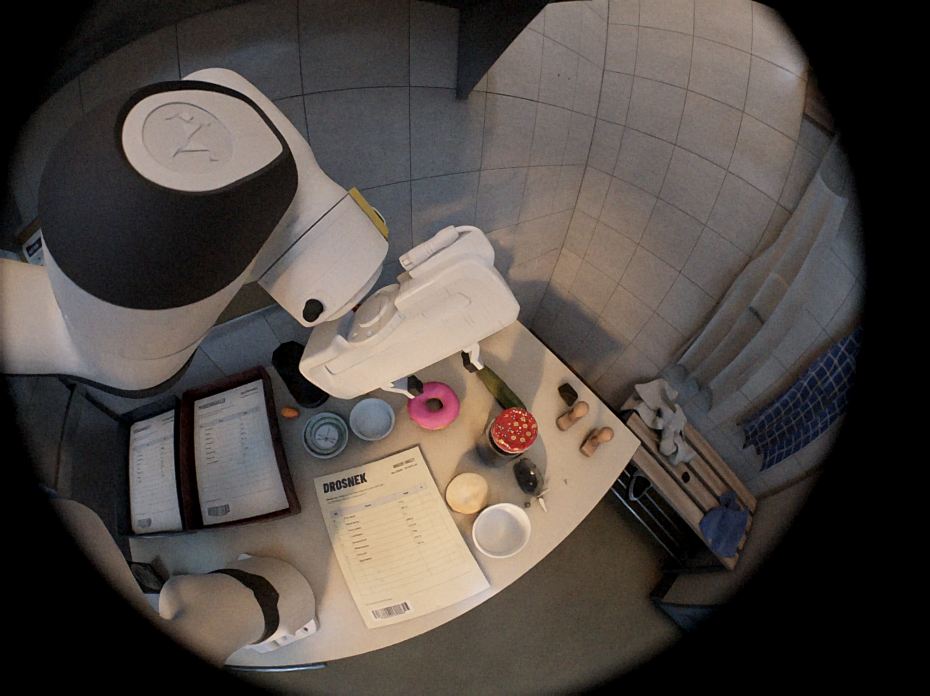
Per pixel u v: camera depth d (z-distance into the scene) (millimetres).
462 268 161
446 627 361
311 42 264
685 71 341
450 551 257
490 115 517
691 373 570
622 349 925
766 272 294
